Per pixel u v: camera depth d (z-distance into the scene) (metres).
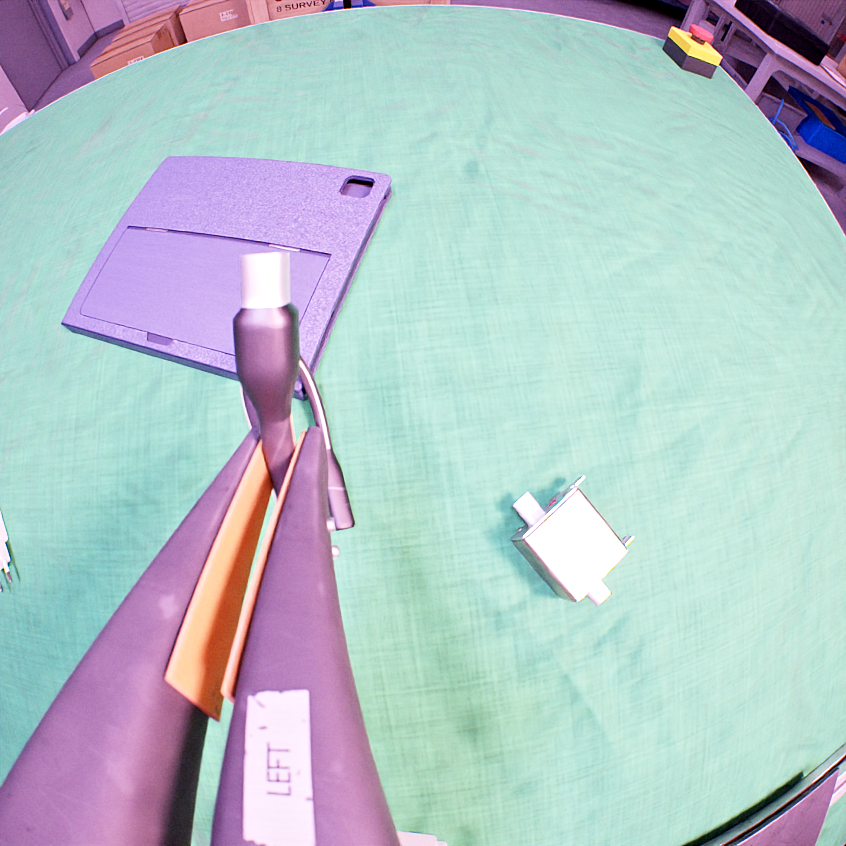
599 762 0.220
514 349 0.296
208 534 0.074
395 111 0.364
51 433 0.270
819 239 0.359
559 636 0.246
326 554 0.074
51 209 0.336
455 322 0.300
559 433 0.281
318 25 0.431
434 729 0.228
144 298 0.282
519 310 0.304
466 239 0.320
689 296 0.316
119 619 0.055
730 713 0.225
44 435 0.269
